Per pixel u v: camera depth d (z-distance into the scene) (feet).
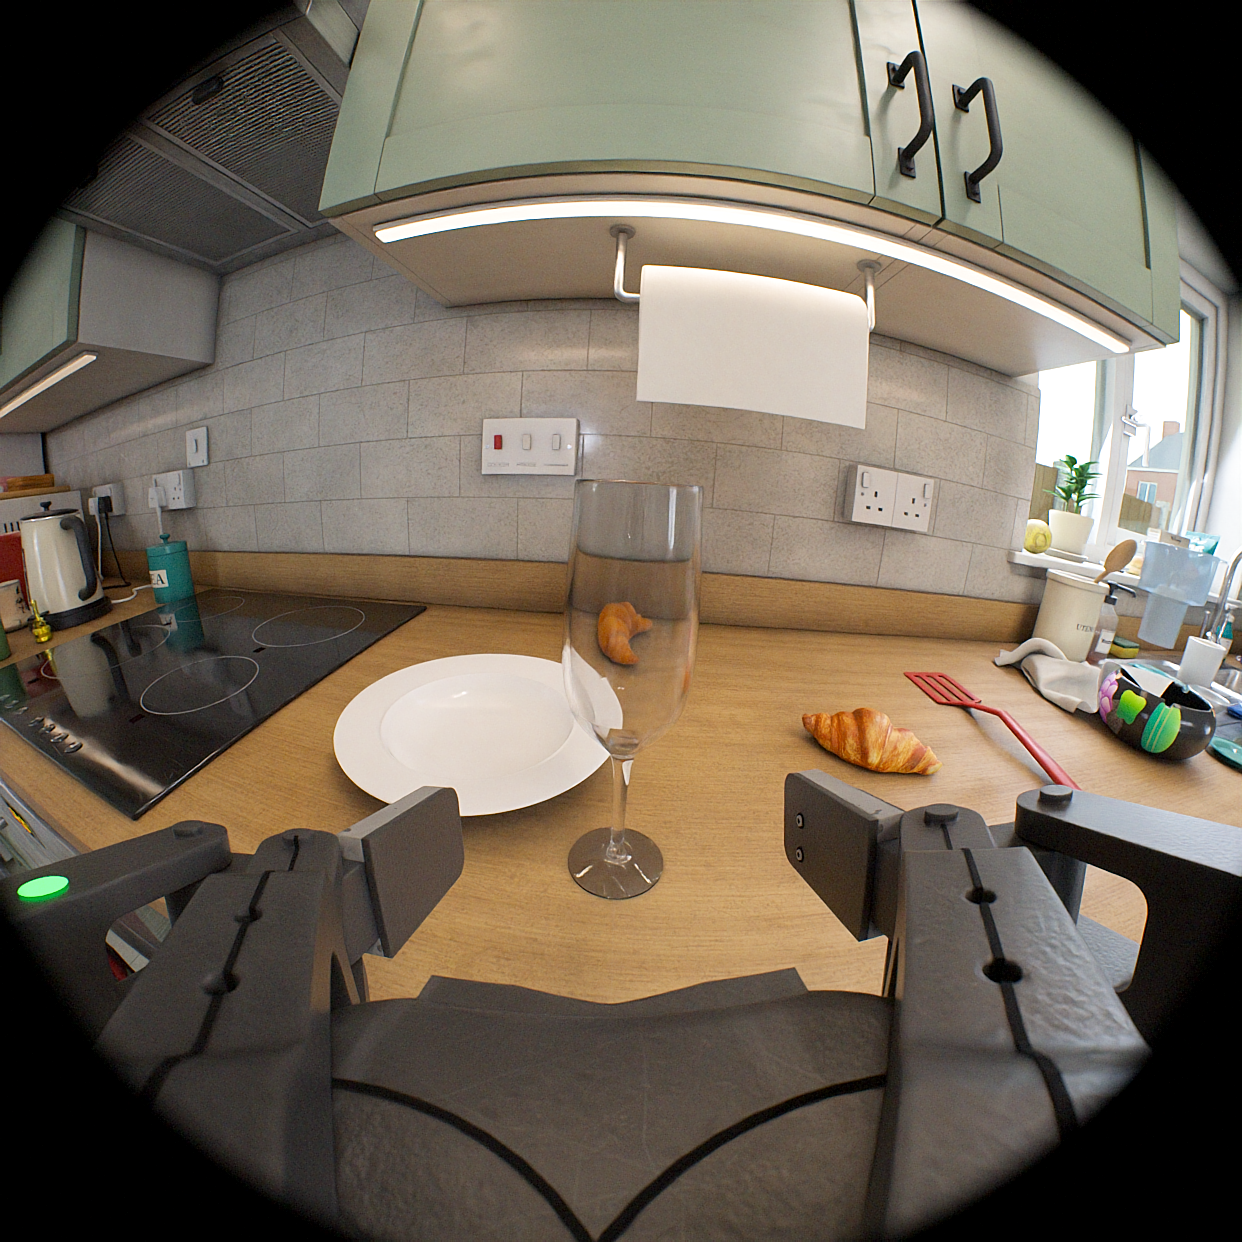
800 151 0.731
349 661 1.500
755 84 0.676
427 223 0.983
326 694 1.245
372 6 0.534
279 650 1.468
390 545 2.224
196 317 1.640
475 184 0.862
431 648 1.695
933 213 0.744
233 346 1.868
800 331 1.100
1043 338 1.154
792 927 0.603
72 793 0.524
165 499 2.090
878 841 0.170
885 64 0.574
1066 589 1.670
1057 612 1.730
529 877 0.707
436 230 1.031
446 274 1.439
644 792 0.975
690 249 1.261
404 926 0.181
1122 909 0.433
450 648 1.711
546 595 2.208
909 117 0.637
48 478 1.714
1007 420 1.769
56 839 0.473
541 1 0.579
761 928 0.607
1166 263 0.602
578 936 0.592
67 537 1.322
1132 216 0.591
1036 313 1.005
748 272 1.385
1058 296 0.843
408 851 0.205
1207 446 1.940
